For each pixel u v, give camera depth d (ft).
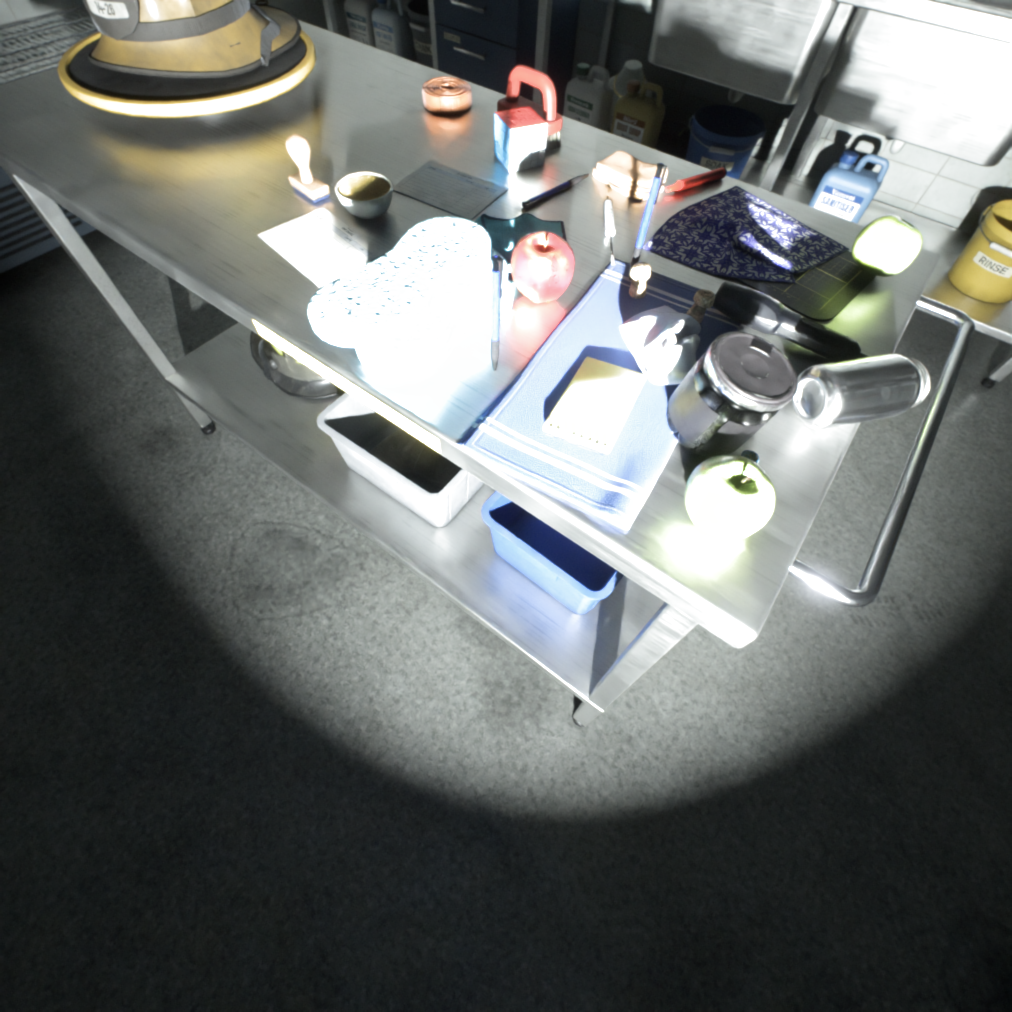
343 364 1.891
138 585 4.403
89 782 3.628
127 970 3.120
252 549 4.615
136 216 2.348
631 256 2.309
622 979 3.171
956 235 6.549
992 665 4.283
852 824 3.646
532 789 3.694
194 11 2.569
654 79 7.645
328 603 4.373
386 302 1.710
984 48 4.379
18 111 2.846
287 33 3.053
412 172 2.622
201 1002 3.057
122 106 2.590
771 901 3.399
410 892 3.361
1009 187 6.170
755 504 1.395
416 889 3.370
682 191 2.623
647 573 1.511
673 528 1.569
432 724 3.899
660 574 1.490
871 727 3.992
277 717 3.889
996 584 4.679
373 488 4.037
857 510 5.053
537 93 6.880
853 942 3.302
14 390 5.513
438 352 1.814
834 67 5.057
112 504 4.813
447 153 2.751
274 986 3.103
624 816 3.625
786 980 3.194
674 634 1.905
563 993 3.129
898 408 1.701
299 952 3.188
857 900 3.418
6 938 3.179
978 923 3.375
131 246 2.340
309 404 4.473
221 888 3.341
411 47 8.572
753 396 1.421
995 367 6.218
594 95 6.805
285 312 2.032
